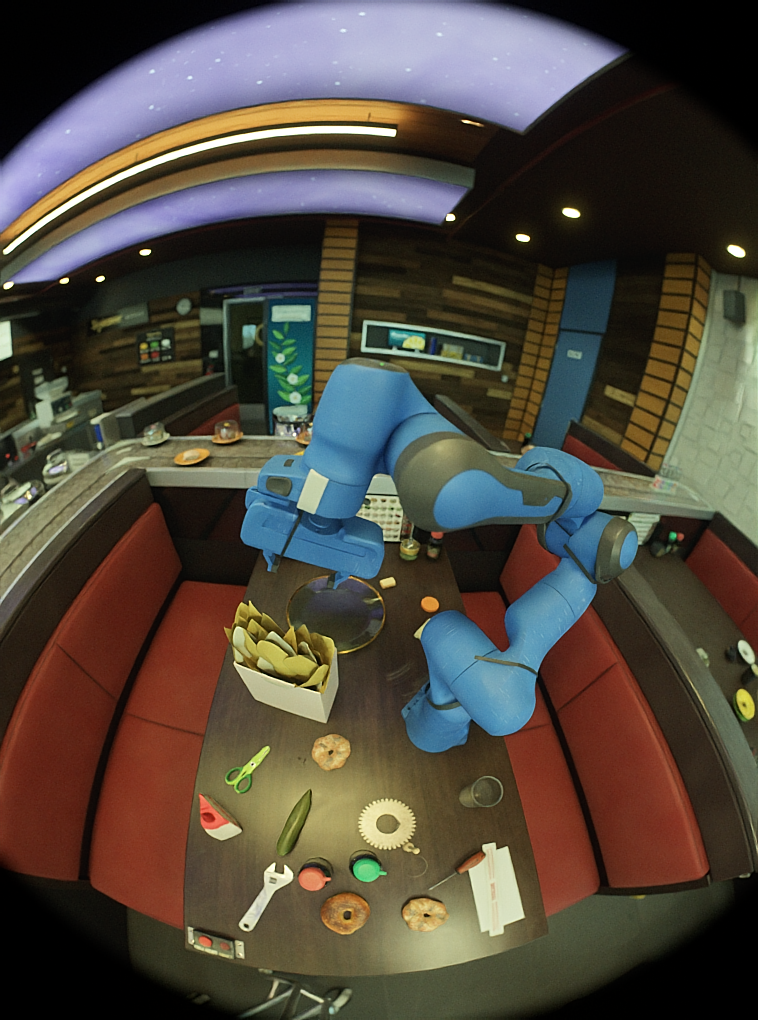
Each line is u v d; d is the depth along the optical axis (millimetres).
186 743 674
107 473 929
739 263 607
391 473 312
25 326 1883
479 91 302
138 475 902
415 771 546
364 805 467
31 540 527
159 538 1024
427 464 248
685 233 779
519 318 3210
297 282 3588
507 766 551
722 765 218
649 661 542
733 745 228
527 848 359
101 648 621
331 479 310
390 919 230
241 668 539
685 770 306
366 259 2738
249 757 517
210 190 1027
